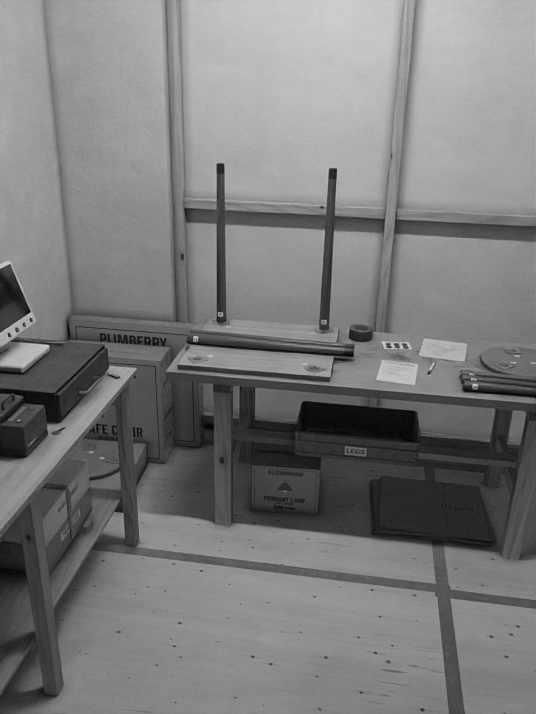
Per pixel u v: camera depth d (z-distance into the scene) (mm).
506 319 3224
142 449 3233
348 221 3159
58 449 1962
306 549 2774
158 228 3173
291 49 2912
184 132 3116
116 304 3358
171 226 3196
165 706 2075
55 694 2097
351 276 3258
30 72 2810
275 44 2914
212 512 2991
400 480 3198
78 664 2213
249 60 2955
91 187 3146
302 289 3321
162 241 3194
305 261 3265
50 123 3015
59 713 2043
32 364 2235
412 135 2971
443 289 3214
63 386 2154
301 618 2423
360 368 2704
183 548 2761
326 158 3065
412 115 2940
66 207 3202
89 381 2296
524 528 2683
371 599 2519
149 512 2980
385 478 3211
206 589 2546
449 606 2493
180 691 2126
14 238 2791
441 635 2363
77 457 3108
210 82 3015
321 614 2443
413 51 2843
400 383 2579
